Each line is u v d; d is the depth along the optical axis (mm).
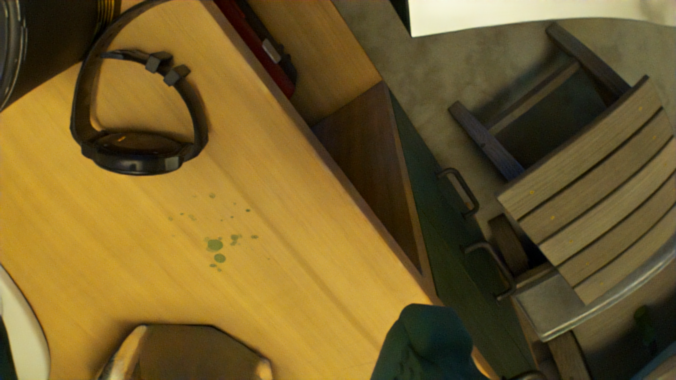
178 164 244
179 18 245
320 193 289
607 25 1040
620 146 717
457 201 1035
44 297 343
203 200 295
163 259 318
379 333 339
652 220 769
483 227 1314
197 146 246
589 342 1114
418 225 536
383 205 584
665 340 1129
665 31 1008
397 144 723
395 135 756
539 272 1020
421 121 1181
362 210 297
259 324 341
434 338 108
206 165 284
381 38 1094
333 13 976
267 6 976
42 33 171
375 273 314
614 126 697
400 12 435
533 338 1105
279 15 983
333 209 293
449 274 535
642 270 999
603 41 1060
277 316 336
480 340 495
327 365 356
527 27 1063
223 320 341
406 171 663
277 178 285
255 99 263
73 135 241
